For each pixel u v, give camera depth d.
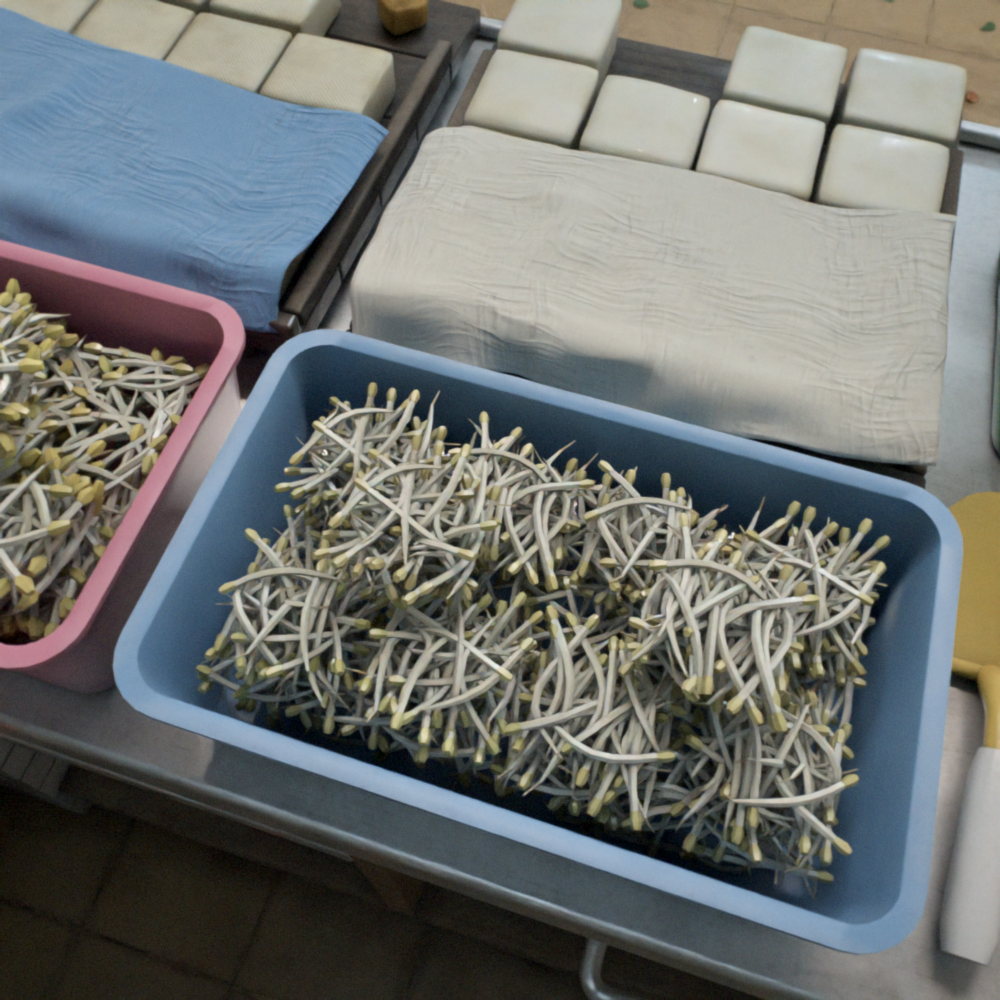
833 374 0.512
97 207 0.573
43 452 0.459
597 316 0.530
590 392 0.534
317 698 0.436
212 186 0.585
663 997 1.058
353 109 0.621
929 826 0.381
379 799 0.482
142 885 1.210
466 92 0.658
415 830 0.475
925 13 2.040
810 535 0.459
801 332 0.523
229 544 0.469
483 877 0.465
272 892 1.208
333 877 1.113
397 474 0.427
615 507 0.447
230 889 1.209
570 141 0.603
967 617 0.522
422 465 0.427
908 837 0.379
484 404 0.491
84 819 1.247
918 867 0.374
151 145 0.601
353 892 1.106
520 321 0.526
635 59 0.697
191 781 0.485
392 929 1.189
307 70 0.636
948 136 0.605
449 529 0.419
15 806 1.254
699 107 0.614
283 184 0.587
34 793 1.186
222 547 0.463
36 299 0.538
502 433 0.505
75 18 0.662
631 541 0.447
